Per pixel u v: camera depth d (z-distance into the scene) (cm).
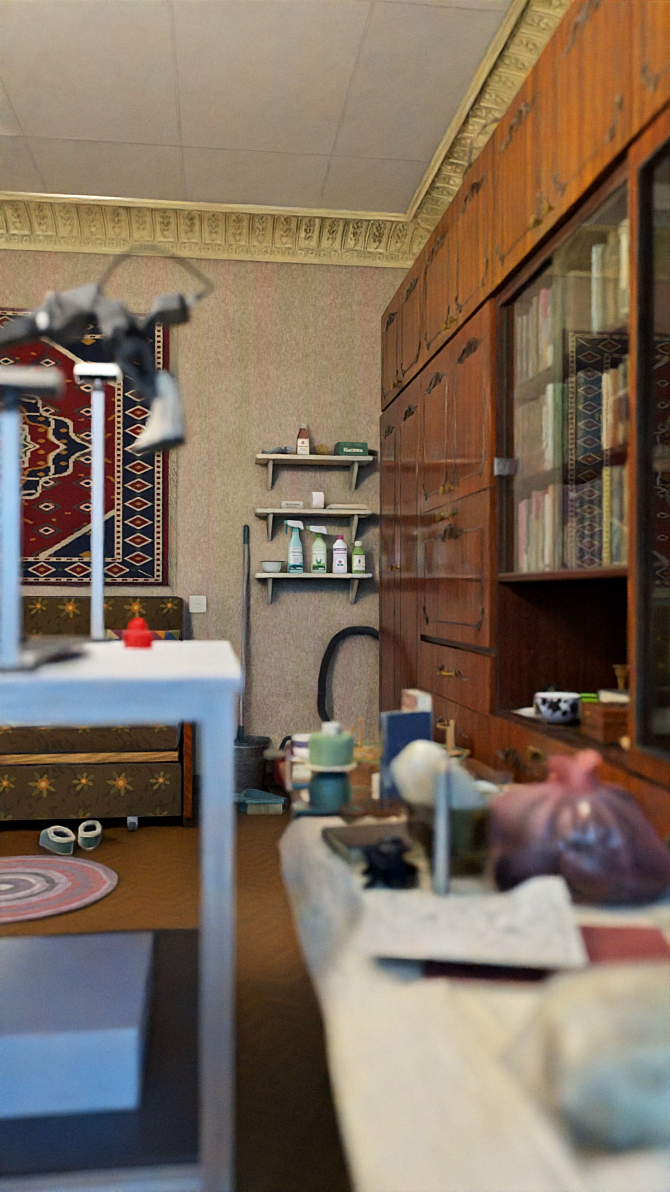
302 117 366.8
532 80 234.5
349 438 485.3
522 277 245.7
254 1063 193.8
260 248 476.0
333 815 194.2
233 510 477.5
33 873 322.5
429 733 204.4
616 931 125.4
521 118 242.8
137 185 428.2
